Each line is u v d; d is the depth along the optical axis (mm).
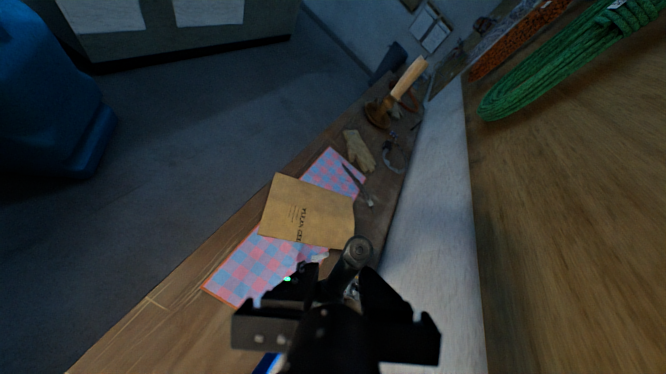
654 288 192
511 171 434
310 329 102
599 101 372
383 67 2696
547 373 211
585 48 399
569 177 326
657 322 179
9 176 752
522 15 918
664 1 328
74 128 755
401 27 2556
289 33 2187
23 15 585
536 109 502
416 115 1427
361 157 804
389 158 952
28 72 579
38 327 647
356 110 986
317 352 86
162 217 946
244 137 1389
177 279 358
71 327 680
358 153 805
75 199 818
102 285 757
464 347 303
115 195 890
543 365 217
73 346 666
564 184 325
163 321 326
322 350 86
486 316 291
